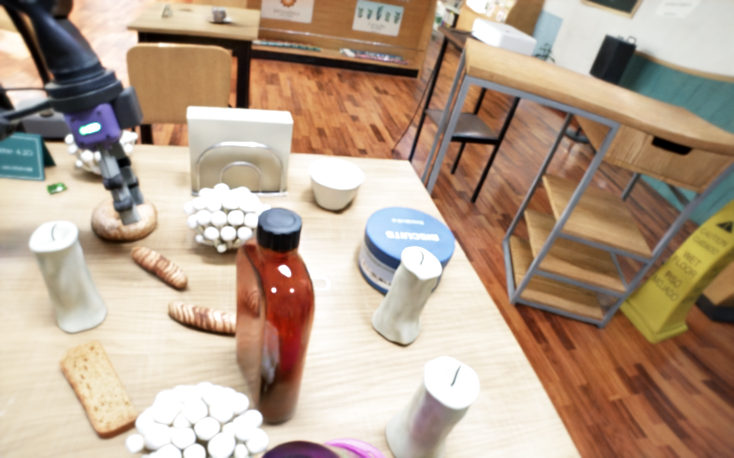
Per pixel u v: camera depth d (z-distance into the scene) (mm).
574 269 1834
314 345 465
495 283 2051
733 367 1901
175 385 396
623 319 2022
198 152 598
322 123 3128
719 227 1684
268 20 4001
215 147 594
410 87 4227
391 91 4013
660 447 1475
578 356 1770
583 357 1770
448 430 348
